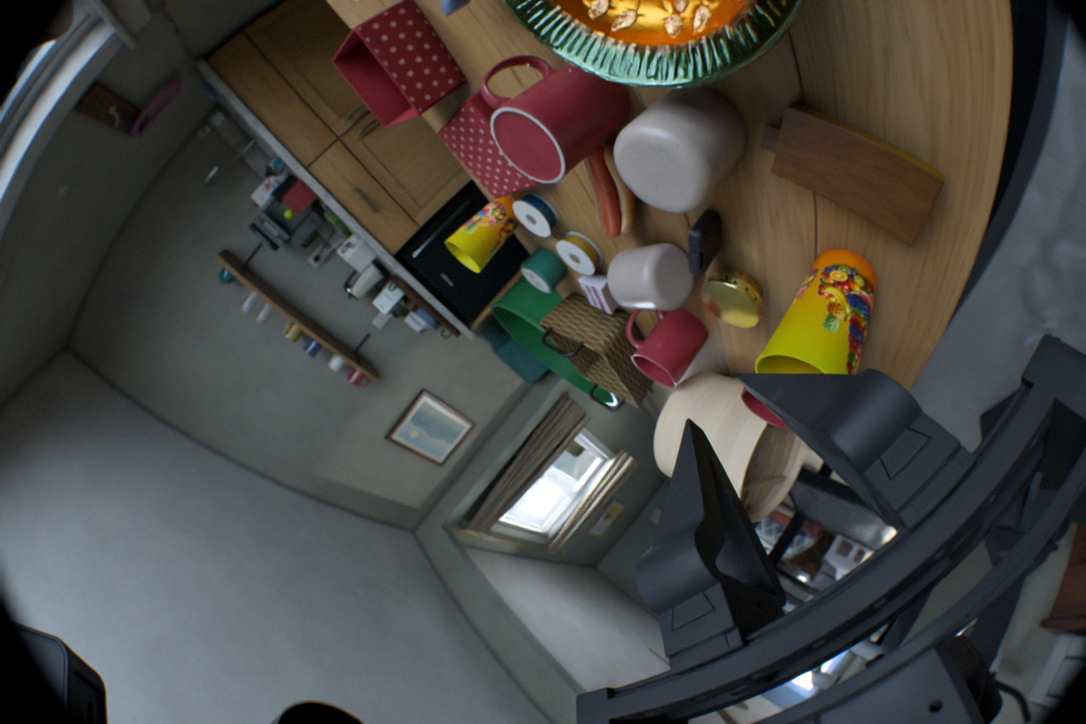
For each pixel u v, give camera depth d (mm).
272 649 773
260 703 514
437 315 1574
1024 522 139
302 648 894
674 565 73
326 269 1647
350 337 1864
